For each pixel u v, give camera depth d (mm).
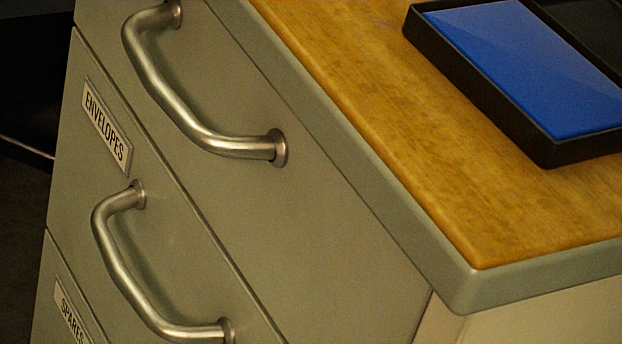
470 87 561
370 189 530
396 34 595
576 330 575
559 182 531
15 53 1780
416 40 587
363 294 595
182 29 715
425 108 551
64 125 903
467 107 560
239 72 665
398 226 516
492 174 524
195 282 754
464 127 547
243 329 709
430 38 578
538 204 515
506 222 501
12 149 1428
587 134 543
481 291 488
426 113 548
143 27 698
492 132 549
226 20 615
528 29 599
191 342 716
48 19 1865
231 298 716
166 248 783
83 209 897
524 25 601
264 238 670
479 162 529
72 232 924
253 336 700
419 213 503
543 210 513
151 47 755
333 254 612
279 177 646
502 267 487
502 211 506
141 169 797
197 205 735
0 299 1411
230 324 720
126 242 837
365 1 613
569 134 536
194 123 634
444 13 593
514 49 581
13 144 1425
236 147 629
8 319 1391
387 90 556
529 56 579
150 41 755
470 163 527
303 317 648
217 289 729
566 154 534
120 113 812
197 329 717
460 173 520
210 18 684
